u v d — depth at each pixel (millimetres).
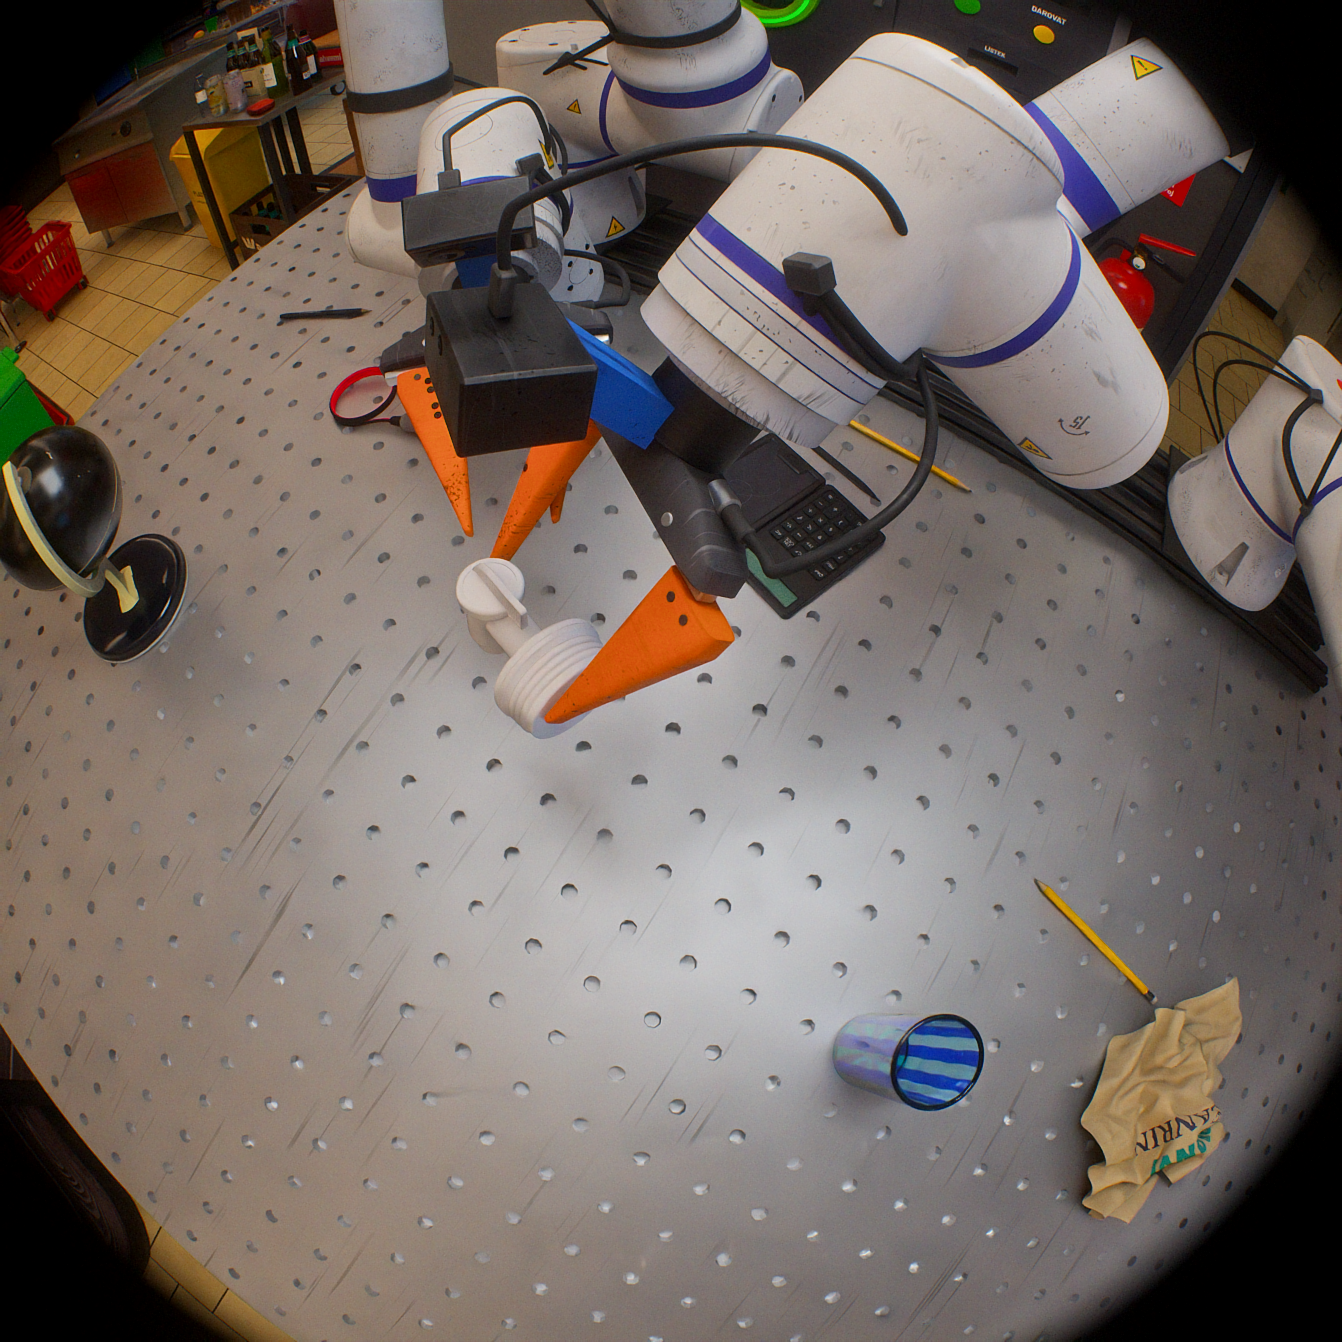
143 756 561
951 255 212
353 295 827
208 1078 444
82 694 583
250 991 483
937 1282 385
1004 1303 365
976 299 229
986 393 283
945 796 569
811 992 504
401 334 786
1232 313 2414
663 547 660
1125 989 491
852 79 190
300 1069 459
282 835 540
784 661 629
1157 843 547
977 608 644
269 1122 435
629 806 563
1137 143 235
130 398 764
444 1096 461
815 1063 480
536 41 574
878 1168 440
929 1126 453
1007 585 656
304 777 562
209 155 1749
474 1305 379
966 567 662
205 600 631
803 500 677
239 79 1369
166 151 1948
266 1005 479
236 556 652
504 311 232
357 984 494
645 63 493
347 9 322
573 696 342
